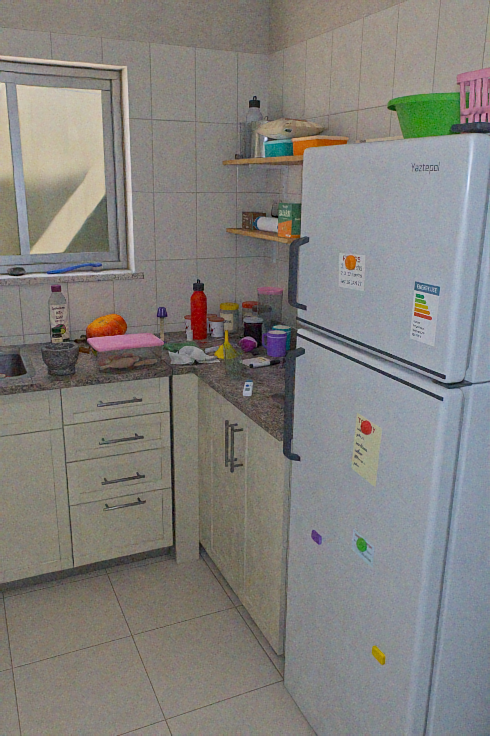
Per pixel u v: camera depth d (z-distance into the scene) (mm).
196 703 1949
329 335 1497
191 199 2877
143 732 1844
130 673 2065
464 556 1287
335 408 1499
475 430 1202
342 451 1491
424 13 1918
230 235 3000
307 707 1815
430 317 1158
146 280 2891
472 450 1214
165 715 1904
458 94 1321
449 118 1365
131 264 2896
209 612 2363
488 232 1094
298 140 2305
